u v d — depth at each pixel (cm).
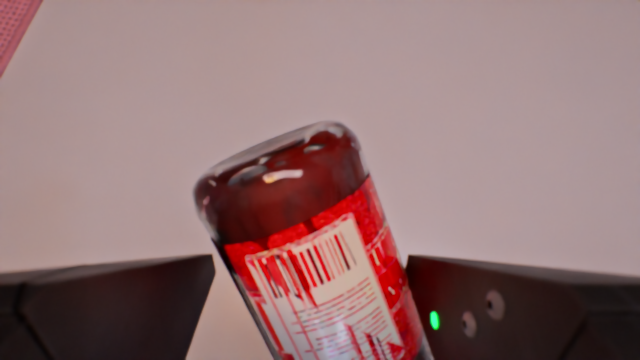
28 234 32.1
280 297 11.4
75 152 34.1
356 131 34.1
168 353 9.7
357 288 11.6
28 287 5.1
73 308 5.8
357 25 37.2
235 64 36.3
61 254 31.6
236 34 37.2
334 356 11.9
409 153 33.5
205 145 34.1
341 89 35.3
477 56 36.0
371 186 12.6
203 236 31.8
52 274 6.3
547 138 33.6
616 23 36.7
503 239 31.2
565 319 5.4
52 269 7.3
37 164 33.9
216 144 34.1
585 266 30.5
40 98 35.7
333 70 35.9
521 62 35.8
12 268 31.4
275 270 11.1
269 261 11.0
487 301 7.5
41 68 36.6
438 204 32.2
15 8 38.3
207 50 36.8
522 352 6.5
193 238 31.8
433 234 31.5
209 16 37.9
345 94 35.2
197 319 12.2
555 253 30.9
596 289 5.2
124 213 32.5
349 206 11.3
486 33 36.7
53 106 35.4
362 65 36.0
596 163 32.9
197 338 29.6
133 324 7.8
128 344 7.6
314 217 10.7
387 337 12.4
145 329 8.3
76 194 33.0
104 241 31.8
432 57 36.1
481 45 36.4
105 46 37.1
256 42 36.9
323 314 11.5
